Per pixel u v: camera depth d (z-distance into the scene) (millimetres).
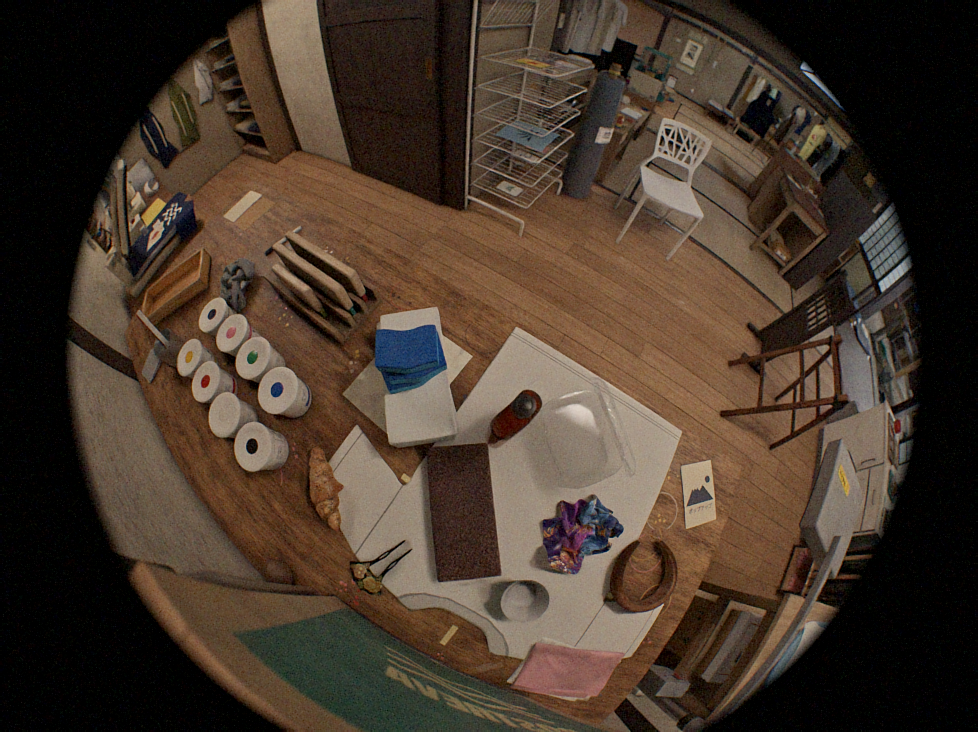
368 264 707
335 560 452
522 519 518
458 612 436
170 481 391
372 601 429
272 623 95
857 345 2018
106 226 695
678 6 1246
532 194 2029
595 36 1721
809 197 1607
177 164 1509
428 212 1866
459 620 432
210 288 644
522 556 490
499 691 311
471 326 664
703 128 3456
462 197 1796
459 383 612
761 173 2417
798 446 1451
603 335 1616
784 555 1141
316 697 52
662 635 423
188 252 690
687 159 2712
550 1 959
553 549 473
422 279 701
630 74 2727
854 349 1975
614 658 394
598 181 2192
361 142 1708
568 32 1381
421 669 232
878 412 899
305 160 2084
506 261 1751
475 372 624
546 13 1038
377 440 552
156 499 307
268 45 1051
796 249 1910
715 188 2534
